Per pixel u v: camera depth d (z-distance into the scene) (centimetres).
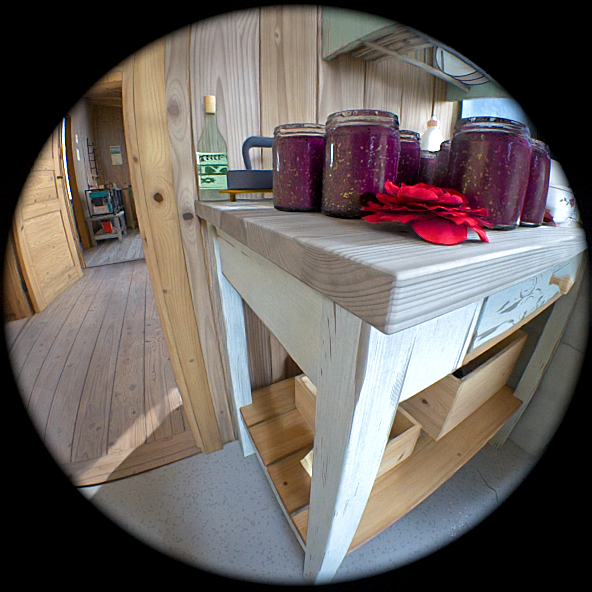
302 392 65.4
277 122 55.5
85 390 104.0
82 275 243.9
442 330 20.9
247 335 72.8
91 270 264.2
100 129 463.5
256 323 72.8
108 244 387.9
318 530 29.4
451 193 17.8
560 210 30.1
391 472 53.6
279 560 53.2
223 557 52.9
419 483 50.7
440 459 55.6
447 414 56.4
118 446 80.8
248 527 60.9
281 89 53.0
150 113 42.5
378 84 63.0
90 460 73.3
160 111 43.1
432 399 59.8
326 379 19.8
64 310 175.2
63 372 113.4
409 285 9.7
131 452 78.7
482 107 82.3
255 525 61.5
